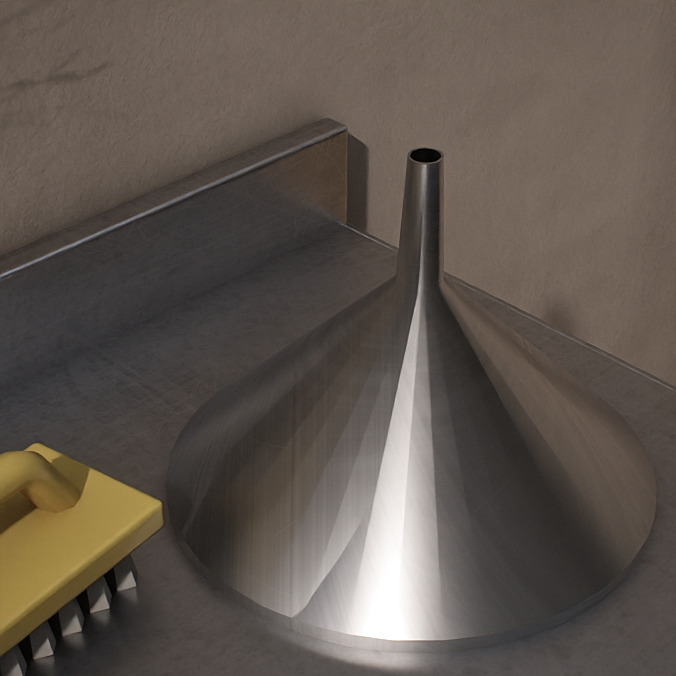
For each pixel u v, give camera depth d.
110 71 0.659
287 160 0.739
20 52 0.622
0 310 0.655
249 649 0.555
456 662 0.551
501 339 0.577
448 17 0.802
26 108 0.637
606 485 0.588
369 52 0.771
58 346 0.690
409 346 0.557
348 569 0.555
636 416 0.666
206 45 0.691
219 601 0.574
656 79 0.977
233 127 0.729
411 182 0.534
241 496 0.579
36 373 0.688
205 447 0.609
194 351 0.703
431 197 0.535
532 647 0.557
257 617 0.568
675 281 1.130
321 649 0.555
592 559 0.572
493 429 0.561
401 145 0.825
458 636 0.551
